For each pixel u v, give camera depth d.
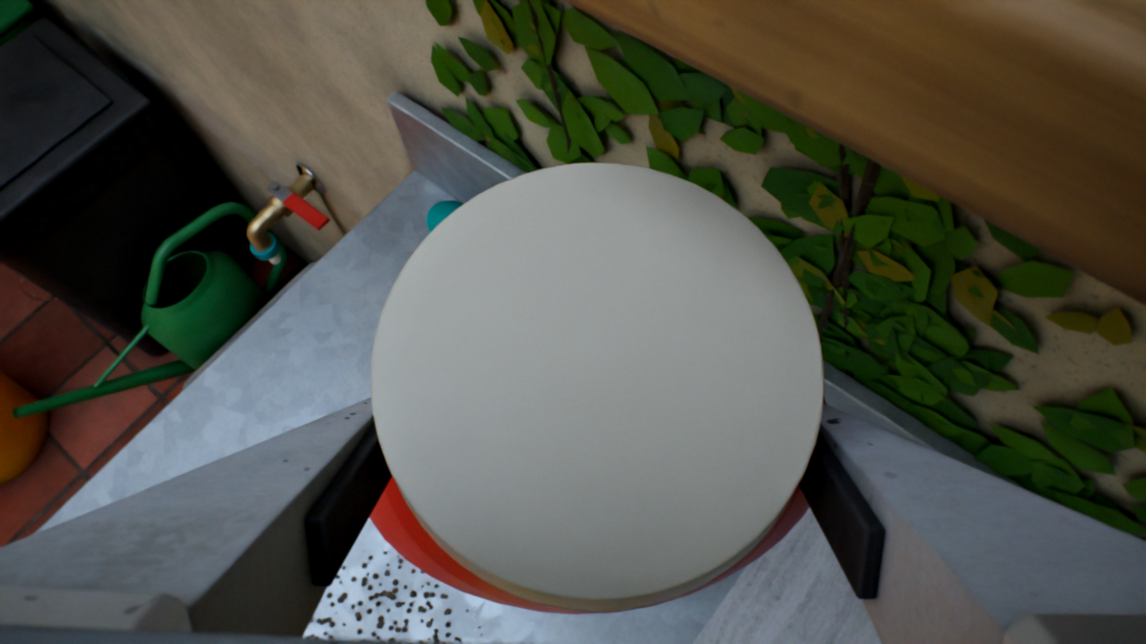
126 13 1.034
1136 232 0.051
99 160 1.160
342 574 0.523
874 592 0.074
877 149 0.061
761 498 0.078
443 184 0.653
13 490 1.444
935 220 0.322
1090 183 0.050
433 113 0.601
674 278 0.087
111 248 1.285
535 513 0.079
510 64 0.468
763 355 0.083
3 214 1.085
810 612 0.488
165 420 0.586
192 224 1.291
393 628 0.505
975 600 0.055
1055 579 0.057
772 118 0.341
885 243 0.353
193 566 0.060
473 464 0.081
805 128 0.333
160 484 0.076
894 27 0.052
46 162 1.120
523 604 0.113
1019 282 0.320
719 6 0.061
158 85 1.264
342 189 0.967
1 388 1.370
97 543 0.064
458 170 0.606
